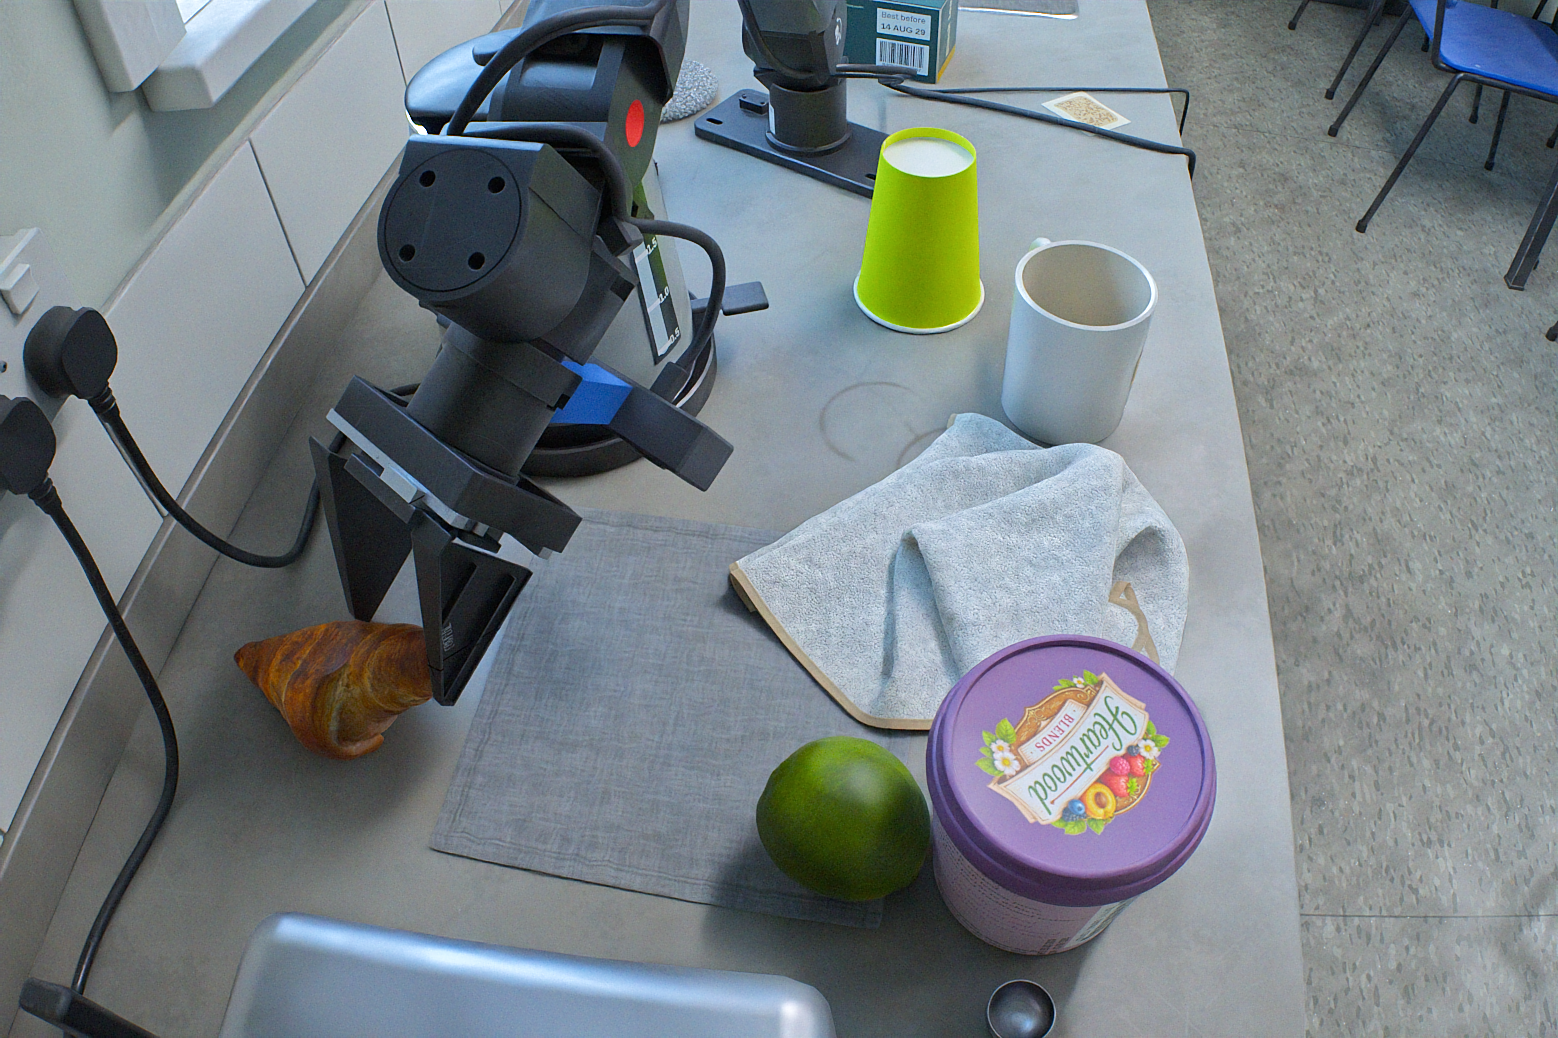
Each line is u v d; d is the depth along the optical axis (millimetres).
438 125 585
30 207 440
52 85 438
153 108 512
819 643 567
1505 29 2088
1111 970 456
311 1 582
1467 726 1504
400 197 375
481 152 371
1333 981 1277
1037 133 884
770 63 734
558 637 576
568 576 601
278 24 554
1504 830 1389
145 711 548
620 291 471
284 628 583
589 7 400
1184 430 663
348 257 734
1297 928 462
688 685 556
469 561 451
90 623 508
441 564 439
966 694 422
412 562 611
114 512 523
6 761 445
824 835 435
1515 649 1586
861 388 691
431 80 531
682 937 473
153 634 555
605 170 417
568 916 480
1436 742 1491
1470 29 2069
